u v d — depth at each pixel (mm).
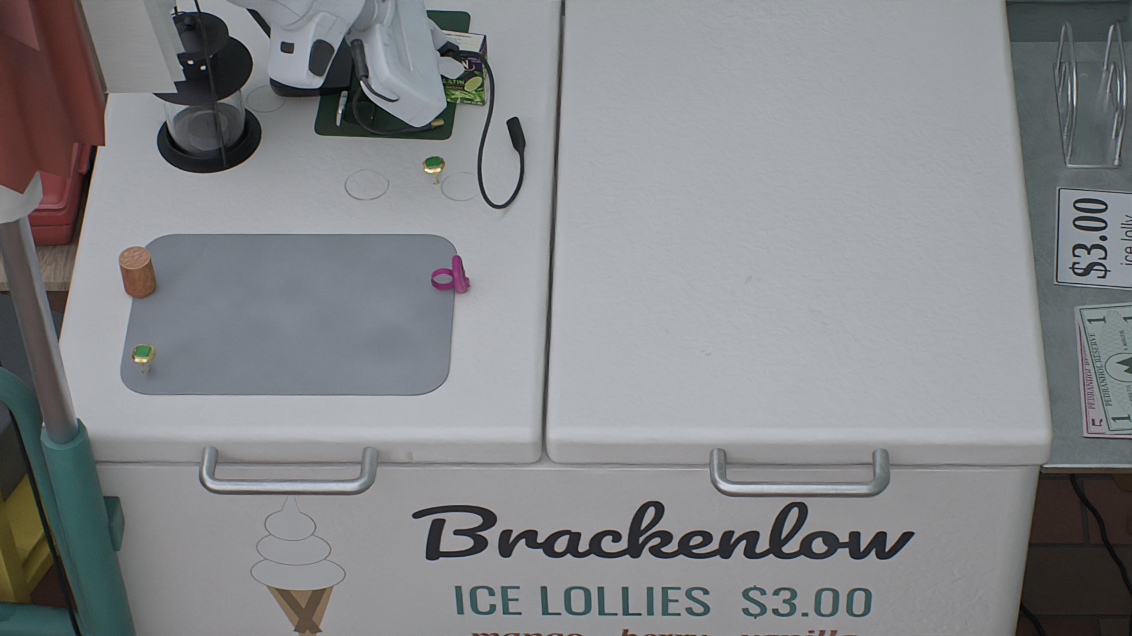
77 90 2025
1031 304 2581
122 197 2705
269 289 2616
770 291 2600
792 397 2514
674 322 2578
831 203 2673
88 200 2709
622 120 2756
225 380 2543
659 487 2547
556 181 2773
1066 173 2786
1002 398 2506
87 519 2520
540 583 2658
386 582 2664
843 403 2507
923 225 2650
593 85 2790
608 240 2649
